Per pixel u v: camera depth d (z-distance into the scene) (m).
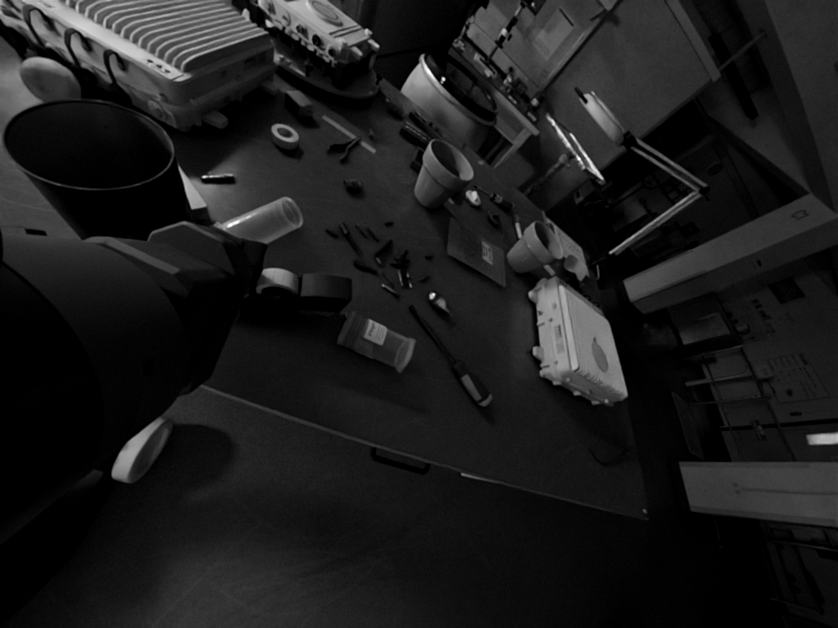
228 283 0.146
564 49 1.989
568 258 1.026
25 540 0.492
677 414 3.439
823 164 1.960
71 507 0.554
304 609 0.816
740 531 3.194
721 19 2.931
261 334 0.354
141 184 0.171
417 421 0.424
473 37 2.047
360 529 1.005
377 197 0.600
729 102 3.764
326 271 0.449
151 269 0.105
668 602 1.789
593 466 0.619
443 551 1.130
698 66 1.846
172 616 0.657
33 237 0.068
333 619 0.842
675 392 3.758
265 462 0.938
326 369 0.382
